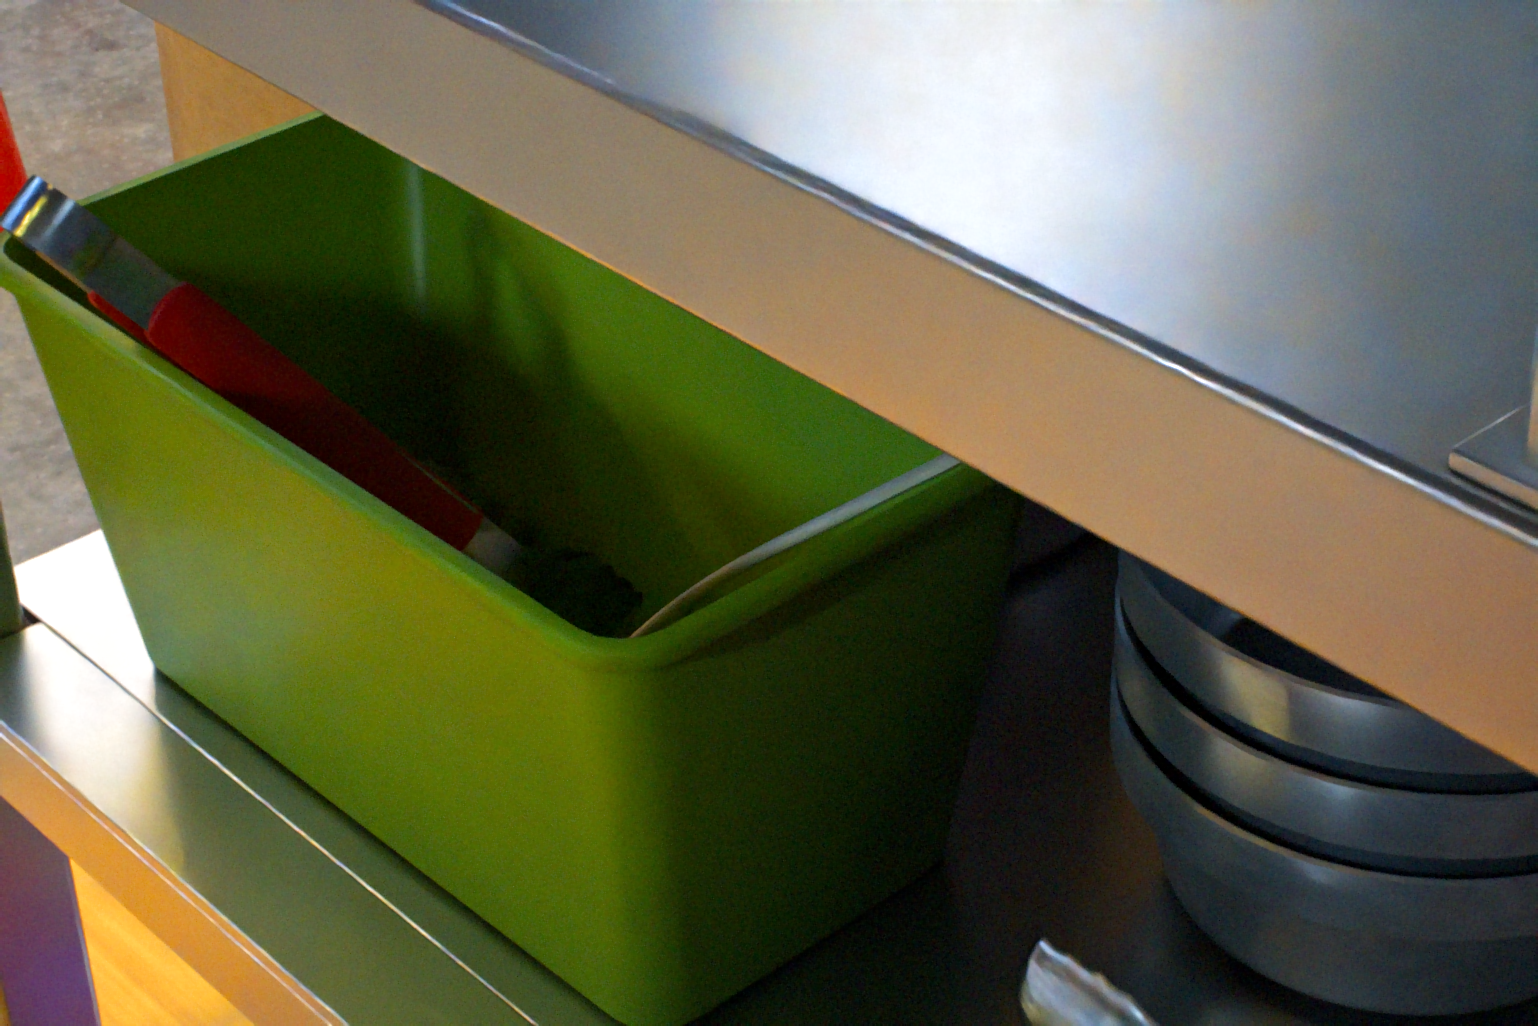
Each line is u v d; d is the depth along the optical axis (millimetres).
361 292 984
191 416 828
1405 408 436
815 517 879
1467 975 784
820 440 868
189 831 892
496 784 795
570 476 965
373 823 879
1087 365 465
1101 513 476
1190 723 768
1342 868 758
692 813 761
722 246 527
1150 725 788
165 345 800
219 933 866
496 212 954
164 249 928
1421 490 421
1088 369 465
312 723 876
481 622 751
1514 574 414
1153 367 453
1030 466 485
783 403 875
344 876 873
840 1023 817
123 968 1448
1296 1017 815
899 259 490
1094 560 1001
